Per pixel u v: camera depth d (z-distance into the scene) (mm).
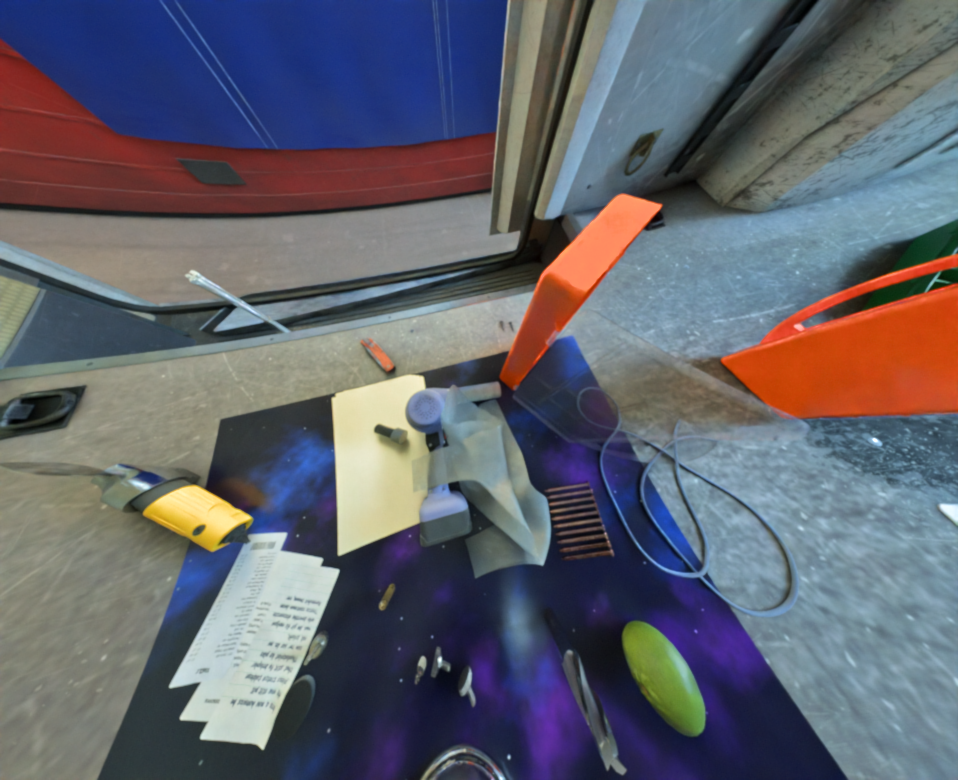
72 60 1108
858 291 366
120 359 462
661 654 287
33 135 1263
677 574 351
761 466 416
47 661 329
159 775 297
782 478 410
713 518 384
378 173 1497
